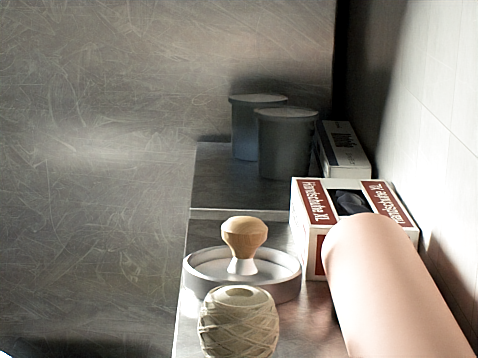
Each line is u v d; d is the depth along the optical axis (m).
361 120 1.636
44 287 1.952
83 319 1.965
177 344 0.977
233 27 1.803
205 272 1.124
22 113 1.865
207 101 1.841
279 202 1.458
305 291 1.119
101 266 1.935
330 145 1.565
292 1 1.786
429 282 0.923
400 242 1.015
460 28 0.985
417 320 0.812
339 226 1.092
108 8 1.807
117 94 1.846
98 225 1.914
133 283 1.940
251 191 1.512
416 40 1.202
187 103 1.844
